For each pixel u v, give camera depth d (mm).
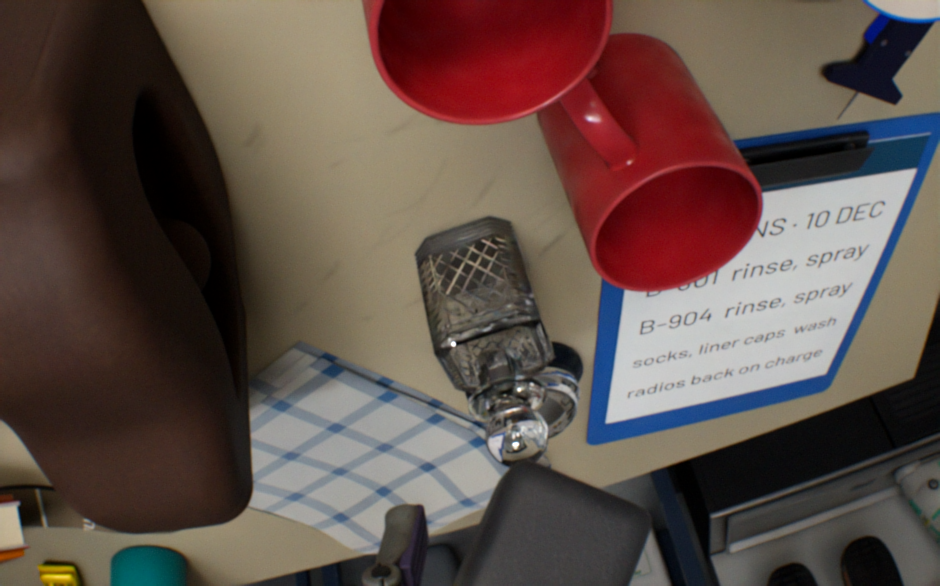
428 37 325
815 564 2066
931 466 1937
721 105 441
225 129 395
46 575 705
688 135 342
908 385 2014
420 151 429
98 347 256
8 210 231
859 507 2080
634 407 663
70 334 251
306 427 592
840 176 496
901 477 1966
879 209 529
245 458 406
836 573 2035
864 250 561
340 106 398
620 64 376
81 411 288
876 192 515
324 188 436
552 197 472
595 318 568
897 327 664
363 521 703
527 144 439
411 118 412
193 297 315
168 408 301
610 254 395
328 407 577
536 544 122
